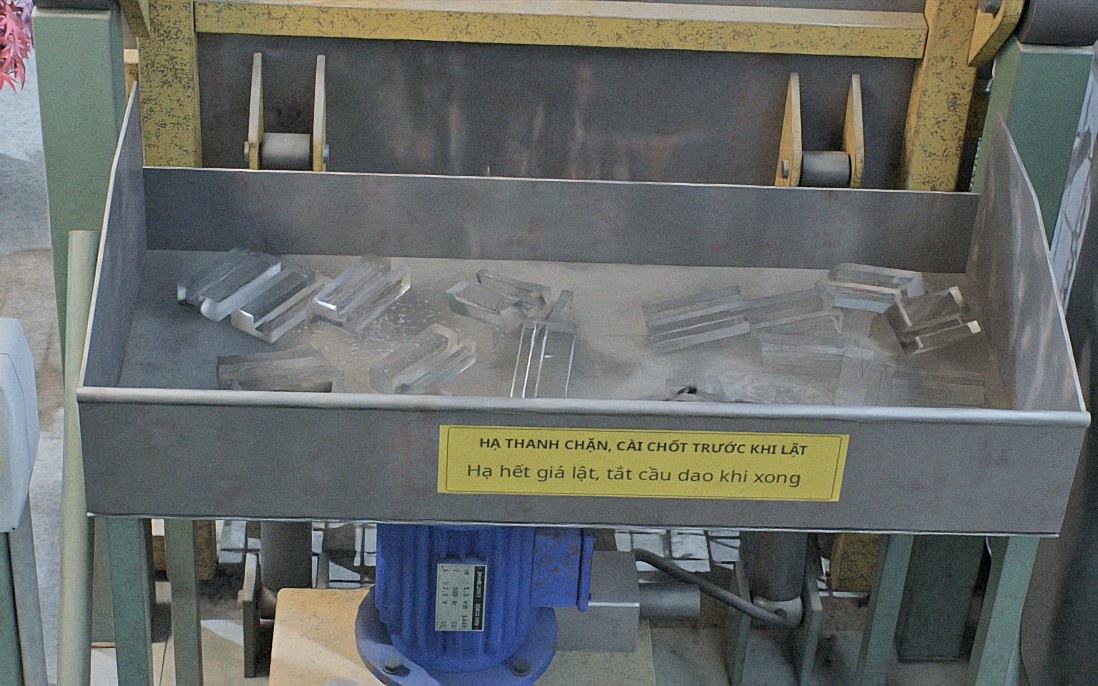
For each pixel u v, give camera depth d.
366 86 2.424
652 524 1.958
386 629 2.309
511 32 2.352
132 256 2.155
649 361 2.163
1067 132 2.319
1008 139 2.174
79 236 2.316
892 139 2.491
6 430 1.704
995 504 1.958
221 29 2.335
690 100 2.451
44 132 2.267
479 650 2.244
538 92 2.437
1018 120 2.308
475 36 2.353
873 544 2.773
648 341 2.192
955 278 2.325
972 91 2.403
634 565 2.410
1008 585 2.021
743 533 2.952
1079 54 2.266
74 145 2.278
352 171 2.485
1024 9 2.259
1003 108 2.322
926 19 2.386
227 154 2.466
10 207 3.516
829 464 1.922
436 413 1.873
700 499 1.940
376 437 1.885
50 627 2.716
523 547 2.202
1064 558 2.541
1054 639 2.572
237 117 2.439
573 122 2.461
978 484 1.943
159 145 2.398
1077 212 2.527
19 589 1.915
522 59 2.412
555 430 1.888
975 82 2.397
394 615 2.246
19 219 3.488
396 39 2.351
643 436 1.896
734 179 2.513
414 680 2.248
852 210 2.282
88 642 2.330
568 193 2.256
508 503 1.933
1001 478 1.941
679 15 2.356
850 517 1.959
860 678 2.613
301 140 2.380
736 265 2.316
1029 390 2.077
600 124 2.464
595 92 2.440
